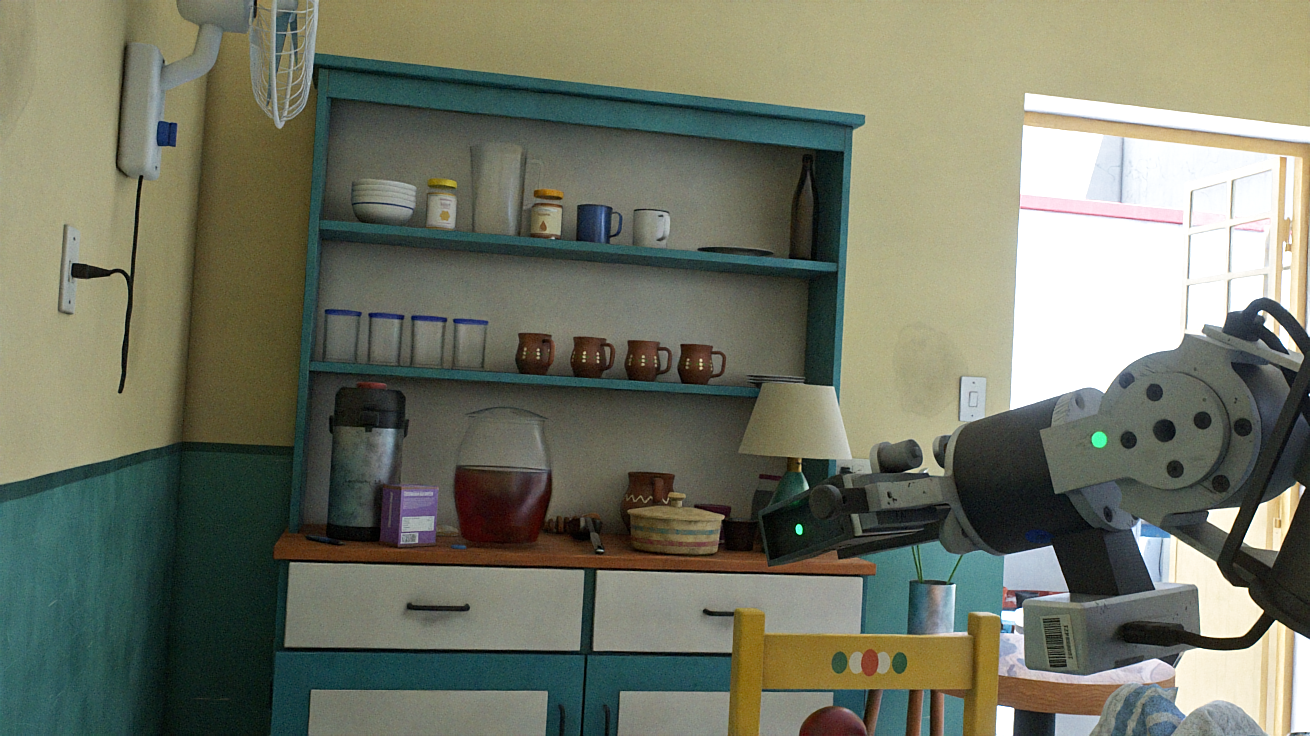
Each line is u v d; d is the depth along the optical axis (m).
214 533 2.790
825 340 2.951
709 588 2.565
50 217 1.569
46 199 1.546
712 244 3.040
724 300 3.043
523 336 2.794
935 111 3.200
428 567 2.442
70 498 1.769
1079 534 0.474
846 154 2.909
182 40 2.449
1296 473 0.386
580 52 3.000
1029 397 6.807
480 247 2.818
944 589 2.863
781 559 0.554
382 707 2.413
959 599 3.181
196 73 1.987
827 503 0.464
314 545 2.432
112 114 1.879
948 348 3.192
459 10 2.939
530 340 2.789
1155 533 6.440
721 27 3.079
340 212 2.848
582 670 2.503
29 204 1.474
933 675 1.657
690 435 3.016
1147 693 1.378
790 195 3.087
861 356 3.139
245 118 2.827
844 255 2.902
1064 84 3.282
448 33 2.932
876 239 3.156
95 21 1.737
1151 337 6.981
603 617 2.515
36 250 1.516
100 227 1.848
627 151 2.999
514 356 2.927
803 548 0.558
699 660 2.557
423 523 2.508
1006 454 0.481
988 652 1.665
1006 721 5.087
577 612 2.504
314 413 2.825
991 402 3.214
